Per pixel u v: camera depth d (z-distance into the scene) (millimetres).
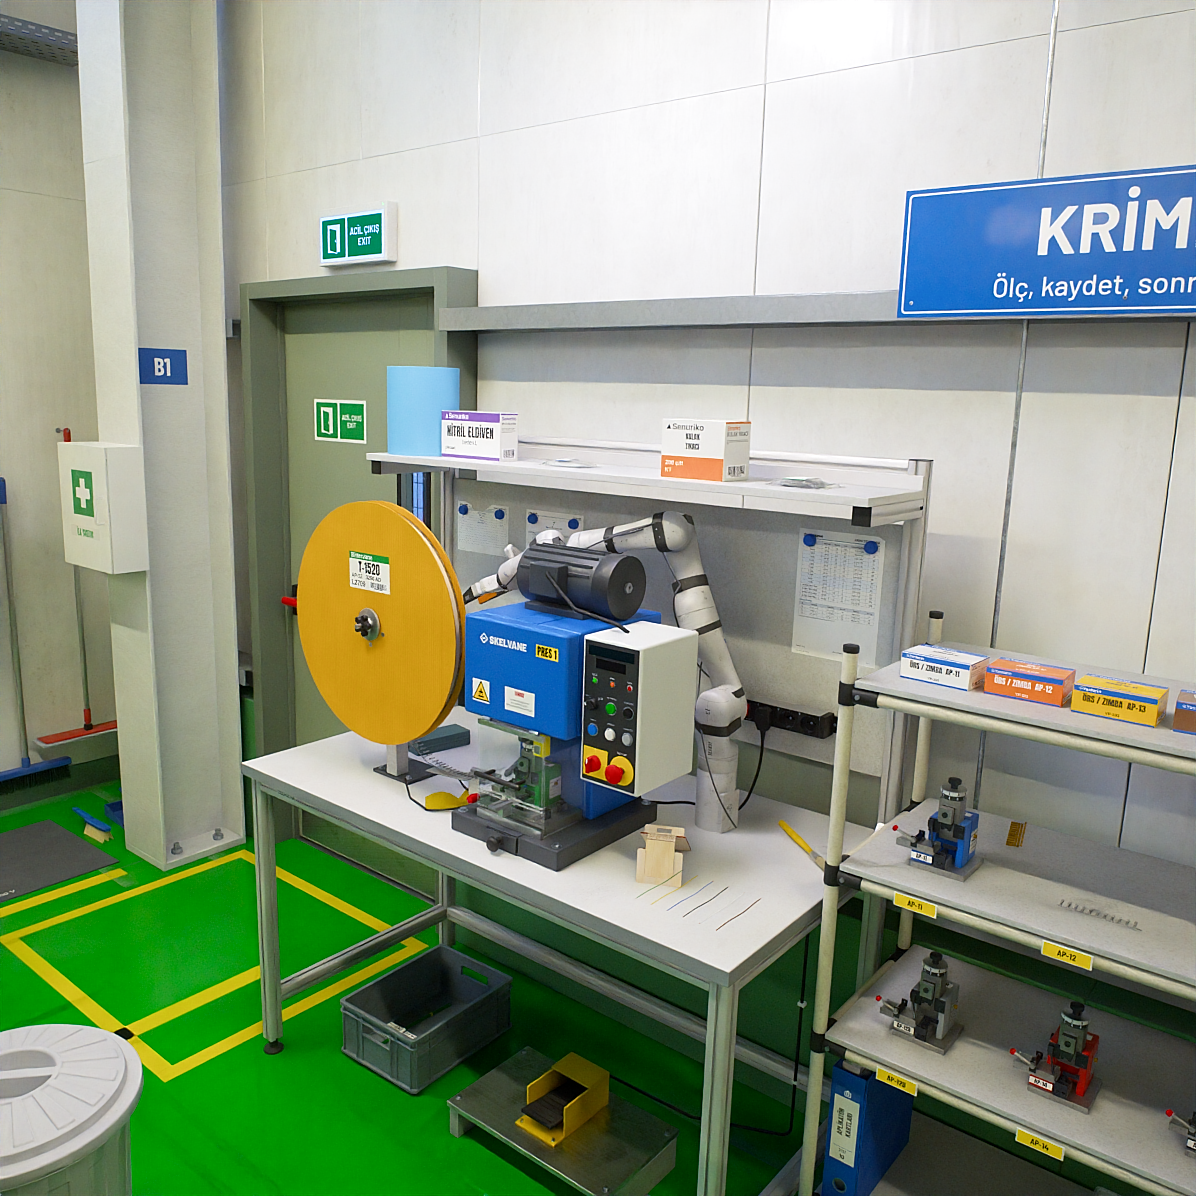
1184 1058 1945
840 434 2487
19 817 4352
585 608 2239
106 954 3329
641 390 2841
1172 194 1841
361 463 3677
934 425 2339
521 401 3127
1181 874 1924
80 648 4495
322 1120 2602
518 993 3190
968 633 2353
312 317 3745
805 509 2573
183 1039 2908
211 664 4109
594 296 2899
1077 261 1956
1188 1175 1641
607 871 2147
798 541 2389
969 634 2352
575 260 2925
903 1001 2016
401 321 3447
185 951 3364
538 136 2949
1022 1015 2078
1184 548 2050
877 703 1847
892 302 2200
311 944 3435
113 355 3631
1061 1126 1754
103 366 3687
